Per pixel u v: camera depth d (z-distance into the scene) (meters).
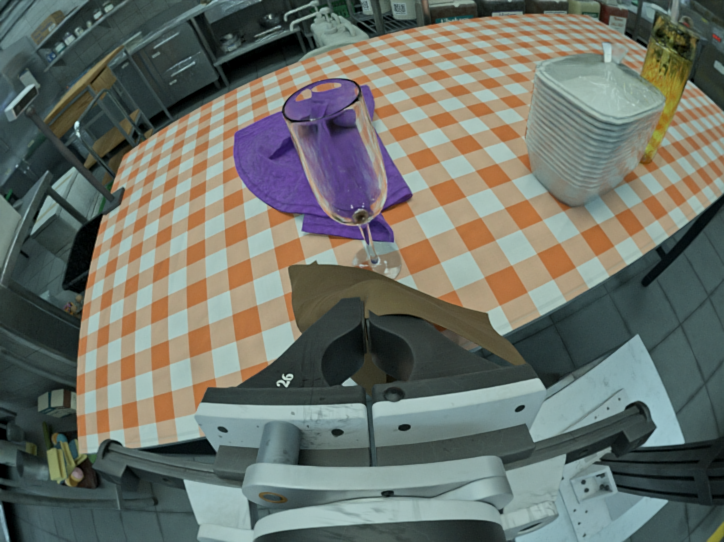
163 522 0.896
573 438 0.065
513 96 0.466
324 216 0.394
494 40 0.592
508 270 0.322
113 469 0.063
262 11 2.526
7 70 1.242
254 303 0.375
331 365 0.109
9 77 1.296
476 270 0.331
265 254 0.407
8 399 1.001
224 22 2.493
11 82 1.344
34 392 0.999
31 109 0.327
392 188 0.396
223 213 0.469
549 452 0.063
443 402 0.065
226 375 0.336
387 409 0.066
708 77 1.064
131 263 0.475
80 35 1.681
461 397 0.066
